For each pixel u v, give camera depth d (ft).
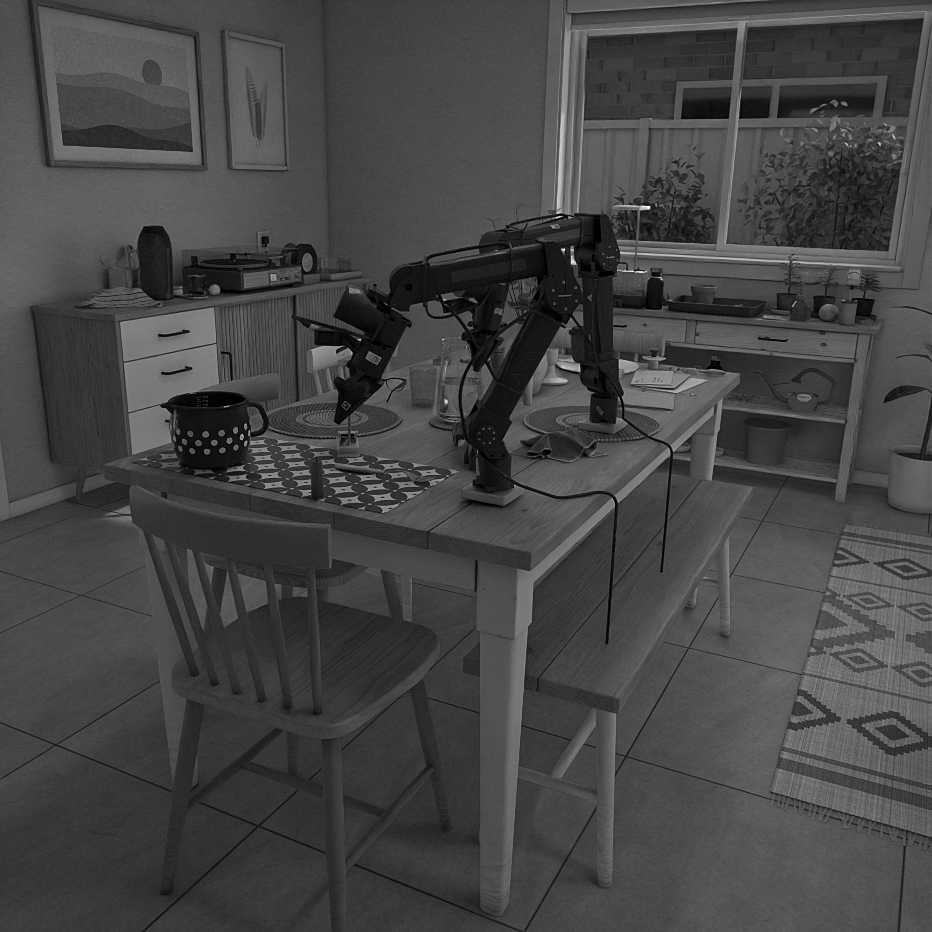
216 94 13.844
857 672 8.347
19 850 5.978
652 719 7.580
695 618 9.363
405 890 5.705
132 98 12.417
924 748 7.231
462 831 6.232
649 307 13.516
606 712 5.572
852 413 12.519
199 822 6.269
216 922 5.432
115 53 12.062
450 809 6.448
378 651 5.580
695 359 14.406
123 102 12.294
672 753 7.132
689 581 6.652
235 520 4.455
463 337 5.885
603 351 6.531
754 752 7.165
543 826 6.296
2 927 5.366
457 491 5.436
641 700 7.856
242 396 5.927
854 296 13.138
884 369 13.206
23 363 11.576
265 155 14.968
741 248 13.974
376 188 16.187
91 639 8.703
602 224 6.161
